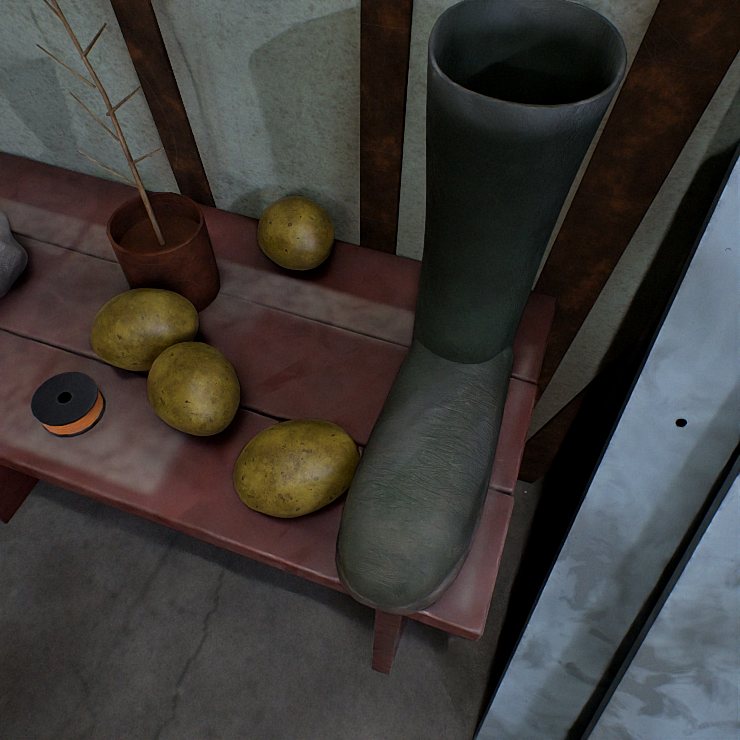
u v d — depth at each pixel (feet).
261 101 1.882
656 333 1.427
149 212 1.797
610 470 1.610
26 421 1.747
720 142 1.515
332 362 1.884
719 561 1.517
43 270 2.091
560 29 1.205
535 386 1.844
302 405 1.792
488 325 1.389
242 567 2.789
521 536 2.893
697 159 1.566
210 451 1.700
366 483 1.392
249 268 2.112
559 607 1.890
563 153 1.051
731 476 1.443
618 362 2.189
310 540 1.558
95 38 1.397
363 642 2.612
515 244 1.231
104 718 2.433
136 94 2.029
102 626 2.633
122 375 1.844
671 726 1.782
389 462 1.401
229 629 2.634
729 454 1.490
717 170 1.571
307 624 2.650
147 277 1.819
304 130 1.911
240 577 2.762
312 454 1.437
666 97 1.455
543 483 3.054
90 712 2.445
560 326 2.152
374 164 1.893
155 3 1.749
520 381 1.854
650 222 1.749
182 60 1.865
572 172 1.133
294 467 1.422
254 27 1.702
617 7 1.368
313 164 2.002
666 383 1.454
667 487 1.583
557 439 2.682
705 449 1.502
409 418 1.441
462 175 1.116
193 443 1.714
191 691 2.494
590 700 2.043
